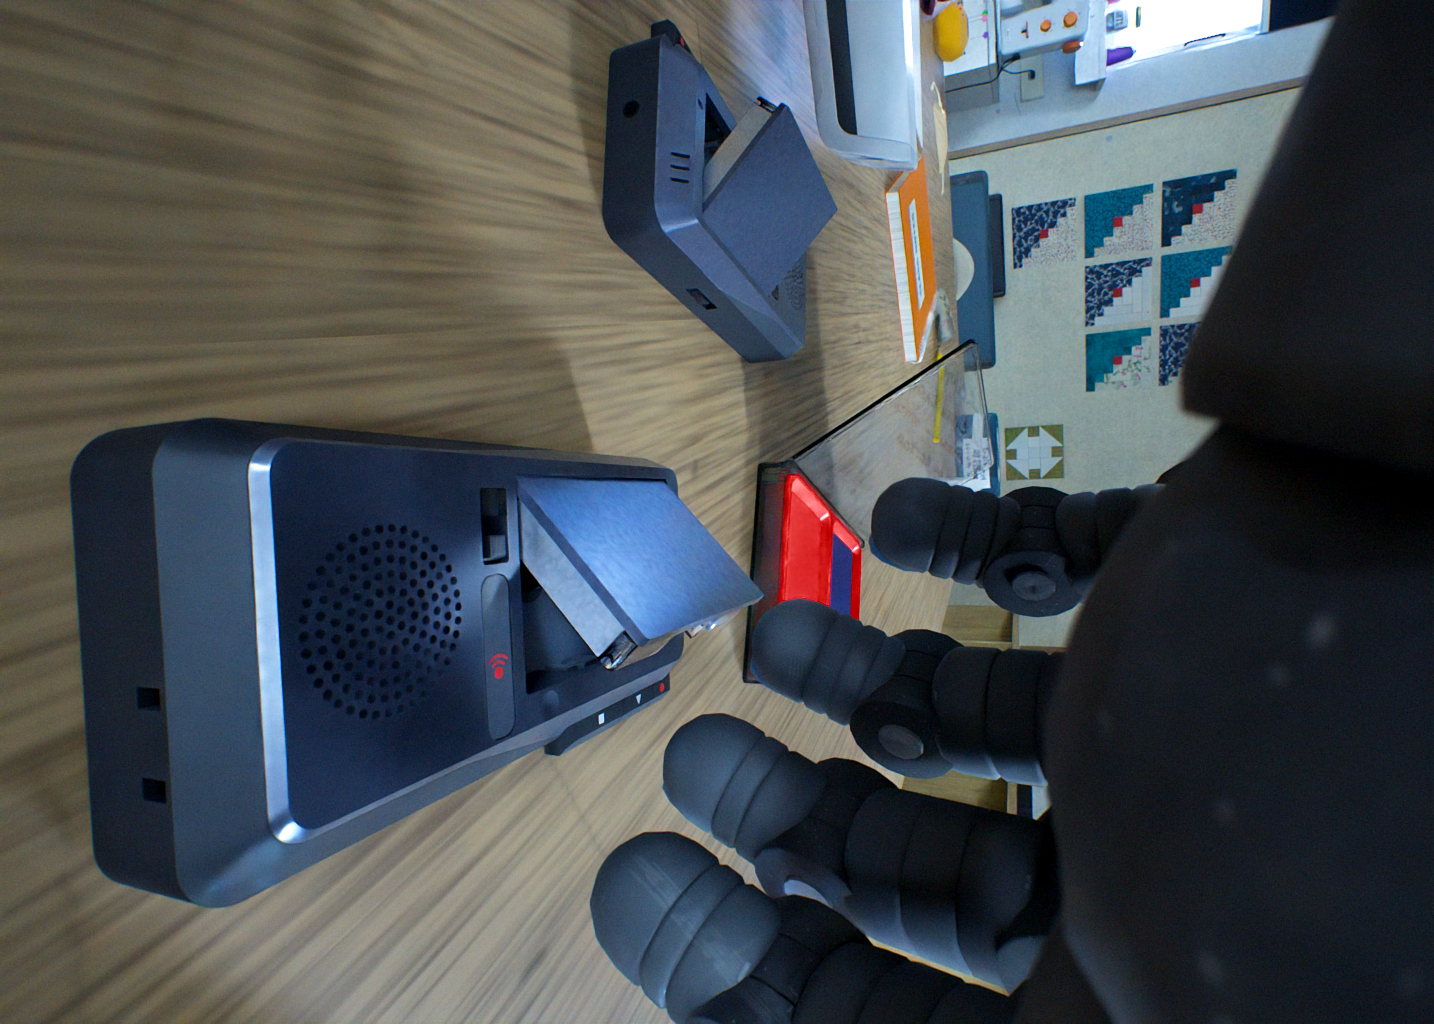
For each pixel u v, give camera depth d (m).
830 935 0.092
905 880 0.102
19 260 0.077
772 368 0.308
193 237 0.093
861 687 0.128
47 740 0.078
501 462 0.112
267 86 0.103
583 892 0.170
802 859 0.110
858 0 0.290
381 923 0.117
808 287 0.363
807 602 0.139
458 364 0.136
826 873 0.108
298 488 0.081
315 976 0.106
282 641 0.078
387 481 0.092
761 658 0.136
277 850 0.080
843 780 0.120
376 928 0.116
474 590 0.106
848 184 0.456
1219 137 2.600
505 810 0.146
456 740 0.102
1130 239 2.784
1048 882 0.093
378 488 0.091
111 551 0.077
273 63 0.103
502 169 0.149
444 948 0.129
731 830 0.118
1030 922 0.090
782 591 0.272
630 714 0.160
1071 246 2.863
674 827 0.214
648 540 0.134
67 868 0.079
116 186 0.085
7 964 0.075
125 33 0.086
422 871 0.125
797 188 0.206
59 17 0.080
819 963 0.089
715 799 0.119
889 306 0.587
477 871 0.138
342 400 0.113
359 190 0.116
